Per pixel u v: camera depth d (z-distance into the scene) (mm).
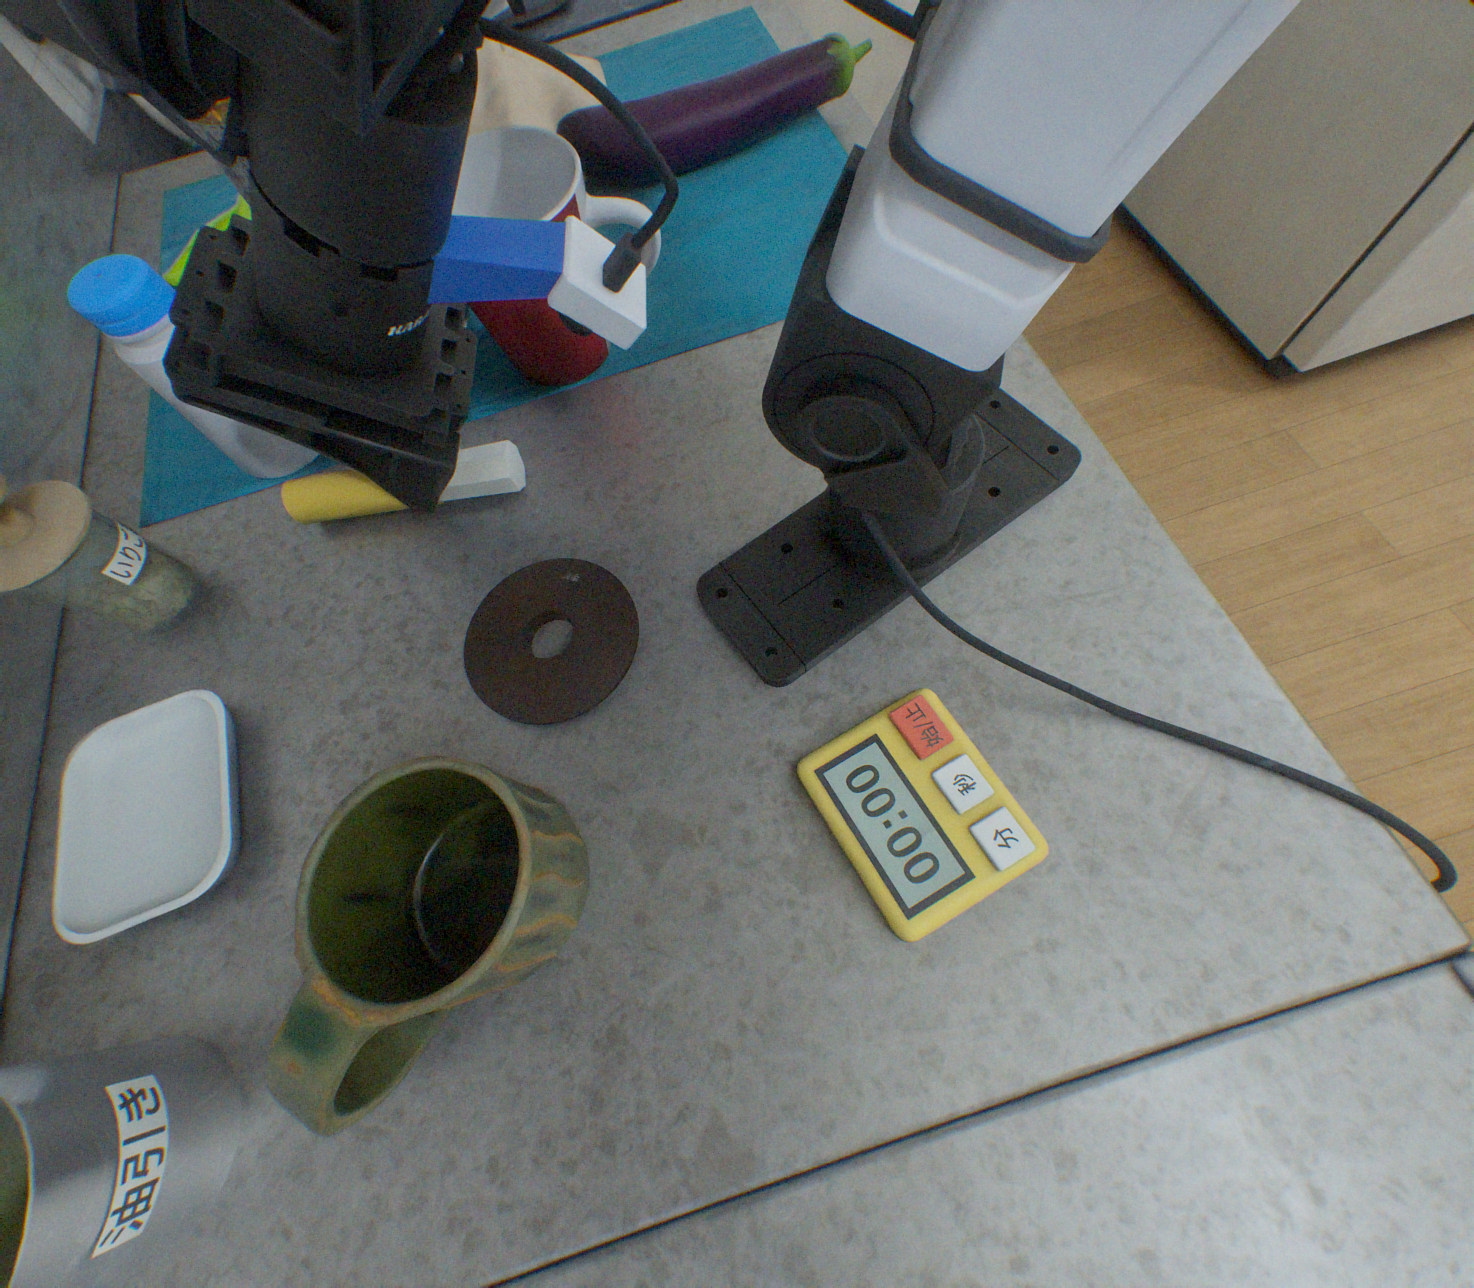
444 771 233
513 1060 250
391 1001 204
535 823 229
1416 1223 203
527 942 222
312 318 225
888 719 266
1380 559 1158
